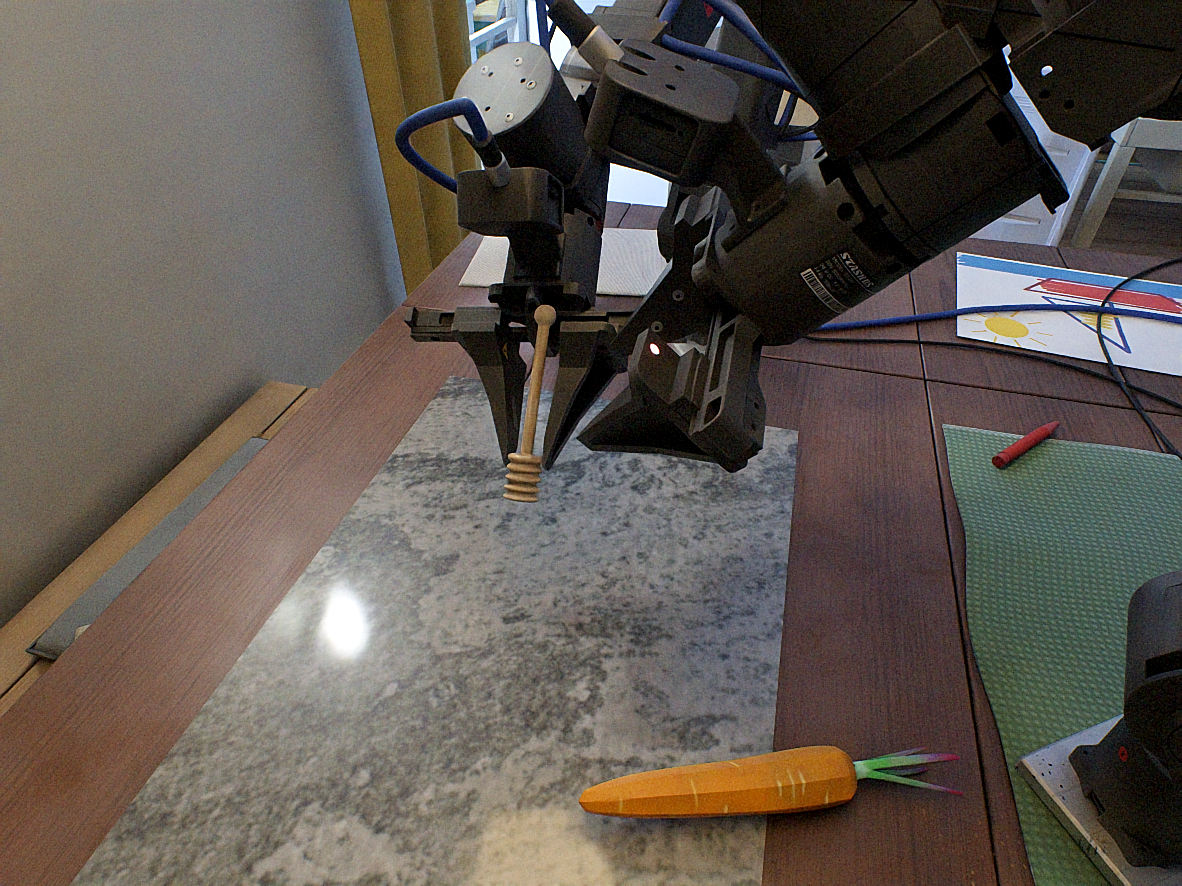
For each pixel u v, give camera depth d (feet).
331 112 4.194
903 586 1.580
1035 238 5.798
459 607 1.535
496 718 1.339
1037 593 1.555
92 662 1.438
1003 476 1.841
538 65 1.236
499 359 1.343
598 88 0.798
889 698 1.373
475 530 1.708
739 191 0.858
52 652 2.529
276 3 3.622
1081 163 5.375
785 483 1.830
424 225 4.703
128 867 1.146
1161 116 0.622
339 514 1.755
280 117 3.789
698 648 1.455
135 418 3.215
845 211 0.820
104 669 1.426
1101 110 0.624
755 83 1.841
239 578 1.603
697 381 0.867
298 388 3.863
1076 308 2.481
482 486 1.825
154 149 3.075
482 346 1.338
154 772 1.263
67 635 2.538
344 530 1.709
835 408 2.079
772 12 0.750
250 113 3.577
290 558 1.647
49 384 2.794
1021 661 1.422
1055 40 0.615
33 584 2.872
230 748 1.296
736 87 0.861
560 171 1.337
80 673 1.419
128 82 2.903
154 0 2.954
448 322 1.460
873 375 2.208
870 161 0.779
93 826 1.197
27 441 2.747
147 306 3.176
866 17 0.697
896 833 1.185
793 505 1.774
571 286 1.314
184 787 1.243
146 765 1.277
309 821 1.199
